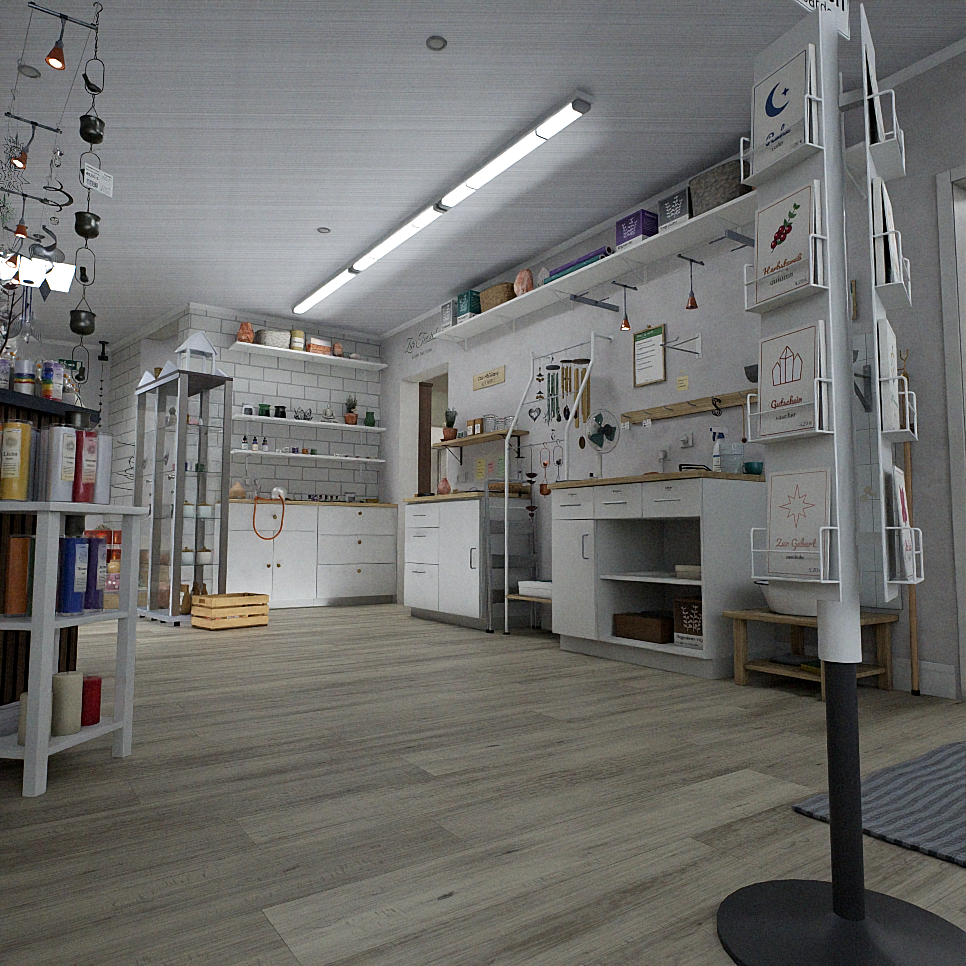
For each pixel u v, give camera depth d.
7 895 1.216
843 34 1.229
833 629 1.084
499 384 5.302
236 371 6.178
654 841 1.440
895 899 1.187
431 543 5.163
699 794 1.704
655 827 1.510
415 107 3.249
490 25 2.726
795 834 1.477
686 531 3.792
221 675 3.129
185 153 3.648
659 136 3.477
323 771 1.861
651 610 3.823
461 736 2.190
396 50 2.868
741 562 3.236
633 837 1.459
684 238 3.775
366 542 6.345
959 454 2.738
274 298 5.876
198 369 5.999
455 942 1.080
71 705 1.840
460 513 4.863
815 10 1.097
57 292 5.750
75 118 3.345
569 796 1.688
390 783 1.772
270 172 3.836
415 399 6.700
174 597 4.746
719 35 2.776
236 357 6.186
